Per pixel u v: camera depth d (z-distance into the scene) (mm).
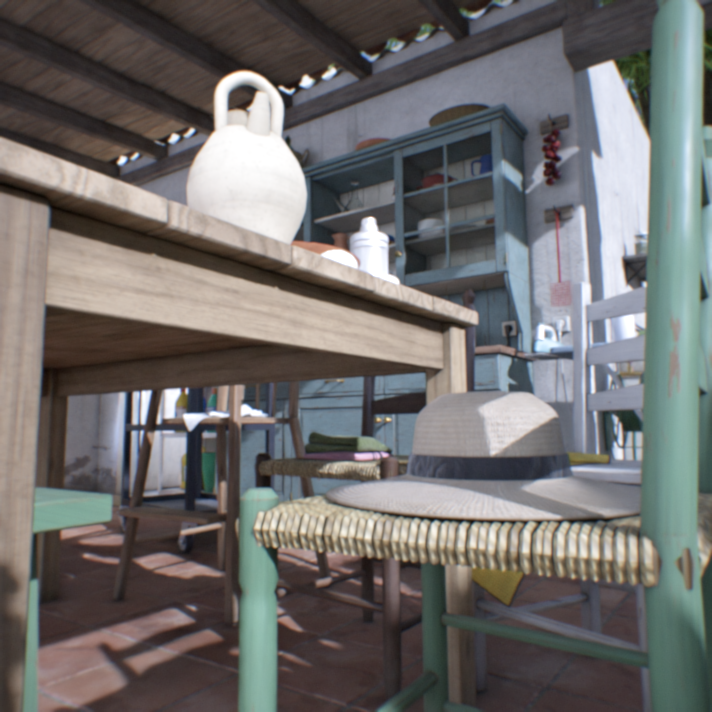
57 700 1195
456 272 3011
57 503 652
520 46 3278
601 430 3003
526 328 3021
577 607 1768
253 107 849
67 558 2503
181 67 3815
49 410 1922
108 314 574
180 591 1980
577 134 3064
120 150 5004
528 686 1235
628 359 1393
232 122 952
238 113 948
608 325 3309
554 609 1751
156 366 1666
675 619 406
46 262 510
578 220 3011
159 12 3275
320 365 1340
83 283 555
